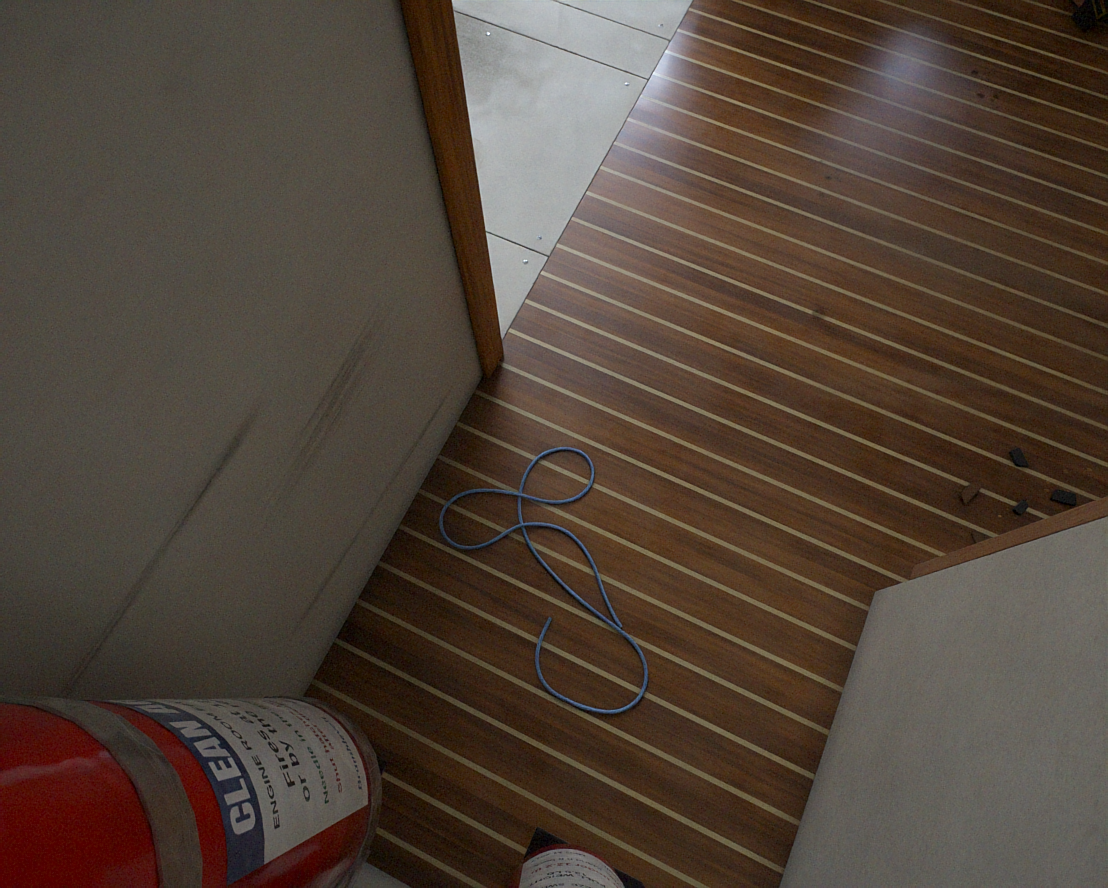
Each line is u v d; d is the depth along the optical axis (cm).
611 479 94.8
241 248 41.9
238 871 29.9
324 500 67.8
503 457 95.9
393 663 87.0
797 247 106.9
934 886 52.7
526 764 83.2
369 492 77.9
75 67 28.3
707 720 84.8
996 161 112.2
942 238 107.4
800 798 81.9
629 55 119.7
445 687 86.1
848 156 112.6
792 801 81.8
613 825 81.0
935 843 54.9
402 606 89.3
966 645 63.1
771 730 84.4
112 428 38.3
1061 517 57.6
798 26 121.8
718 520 92.9
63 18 27.0
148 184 33.8
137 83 31.1
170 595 50.2
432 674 86.6
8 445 32.7
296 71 40.0
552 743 84.0
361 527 80.1
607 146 113.4
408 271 63.9
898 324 102.5
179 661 55.1
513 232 108.0
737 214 109.0
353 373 62.2
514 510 93.5
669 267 105.8
